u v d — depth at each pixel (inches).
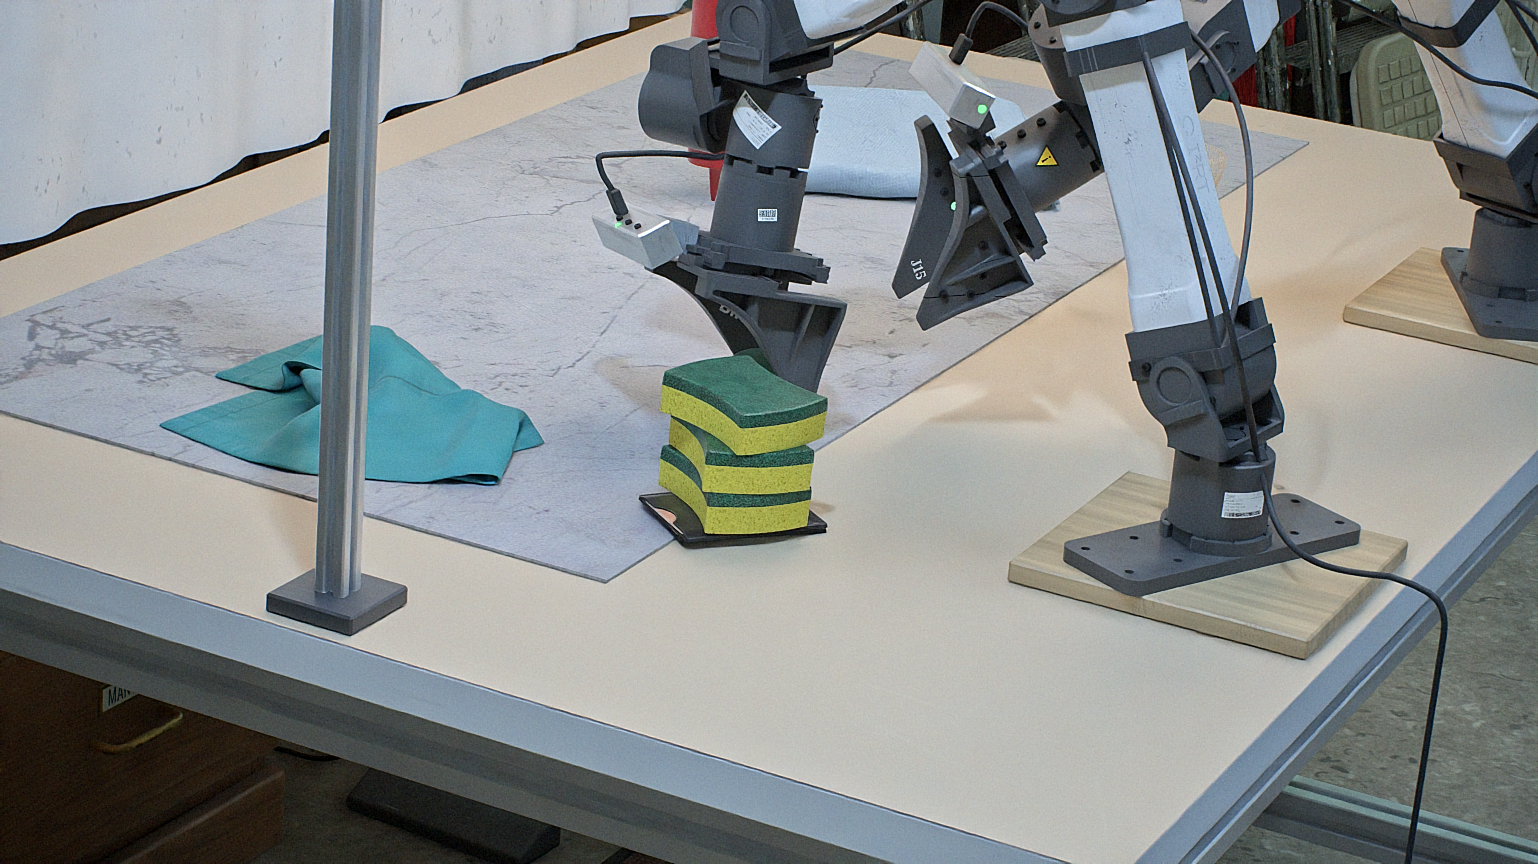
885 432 92.64
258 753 138.64
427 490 85.94
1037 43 87.97
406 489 85.90
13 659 123.07
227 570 80.57
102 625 80.95
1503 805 153.80
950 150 115.02
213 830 136.96
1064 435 93.48
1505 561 181.50
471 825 142.34
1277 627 80.66
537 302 100.35
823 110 118.42
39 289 98.39
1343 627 82.43
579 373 94.89
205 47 107.80
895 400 94.84
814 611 80.92
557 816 76.22
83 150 104.90
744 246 88.99
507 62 125.67
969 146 88.57
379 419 89.40
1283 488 90.94
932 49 89.63
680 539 84.07
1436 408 97.89
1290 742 78.90
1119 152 82.67
